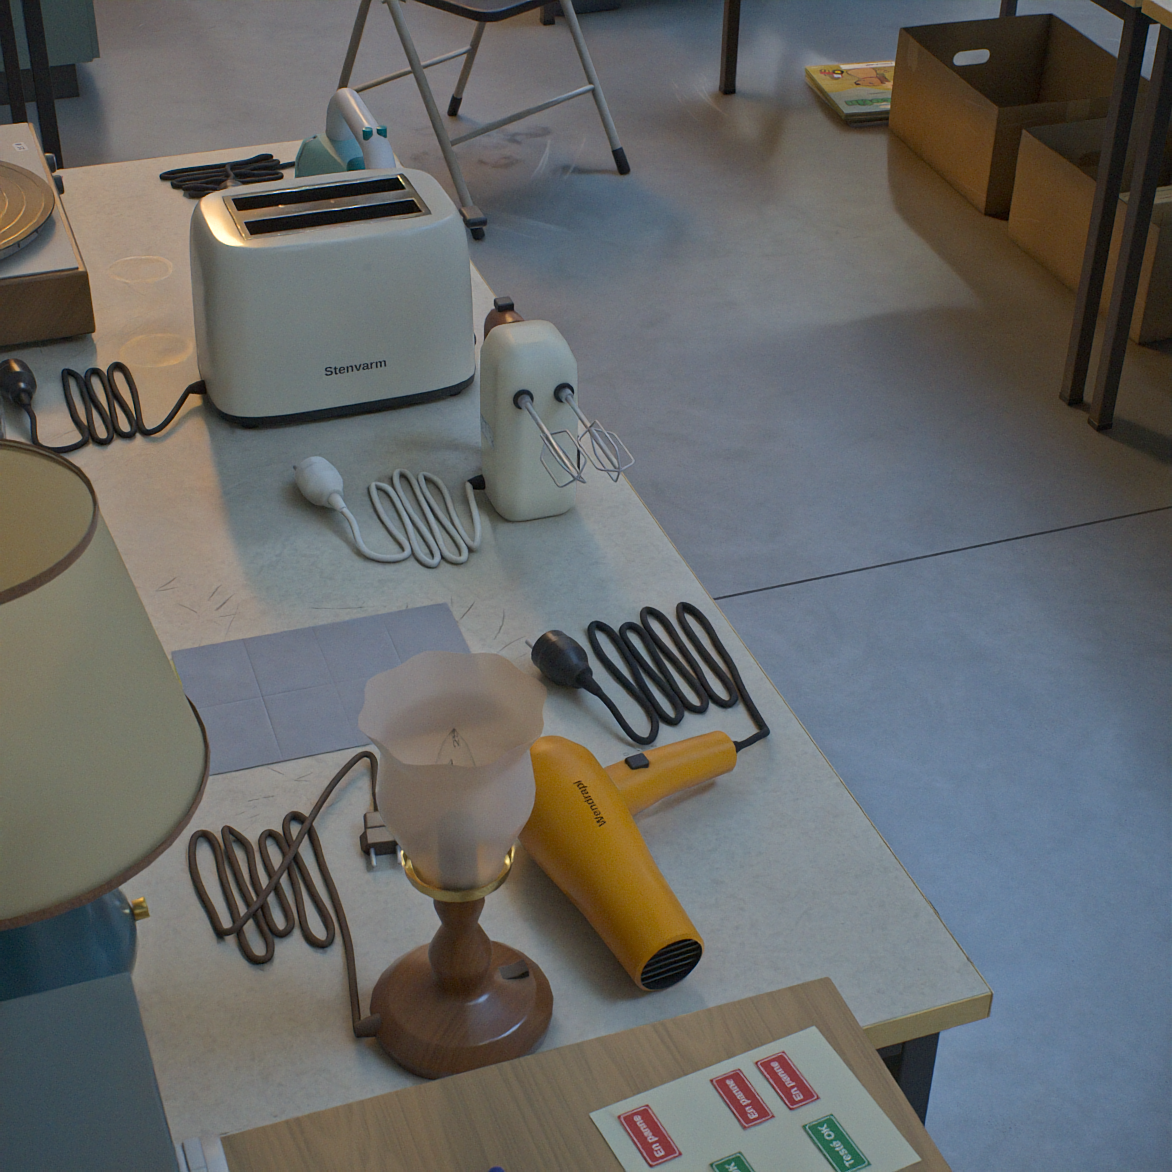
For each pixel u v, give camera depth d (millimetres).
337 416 2017
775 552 3162
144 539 1832
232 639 1710
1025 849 2610
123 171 2496
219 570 1793
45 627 1074
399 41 4976
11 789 1087
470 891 1255
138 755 1141
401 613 1743
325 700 1642
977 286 3929
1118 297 3341
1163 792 2706
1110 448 3436
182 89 4697
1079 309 3459
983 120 4128
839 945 1426
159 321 2176
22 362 2030
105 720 1116
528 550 1827
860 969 1407
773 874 1484
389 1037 1328
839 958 1415
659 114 4618
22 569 1260
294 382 1969
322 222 1965
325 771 1571
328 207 1965
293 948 1415
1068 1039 2345
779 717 1635
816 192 4279
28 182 2215
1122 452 3426
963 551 3172
